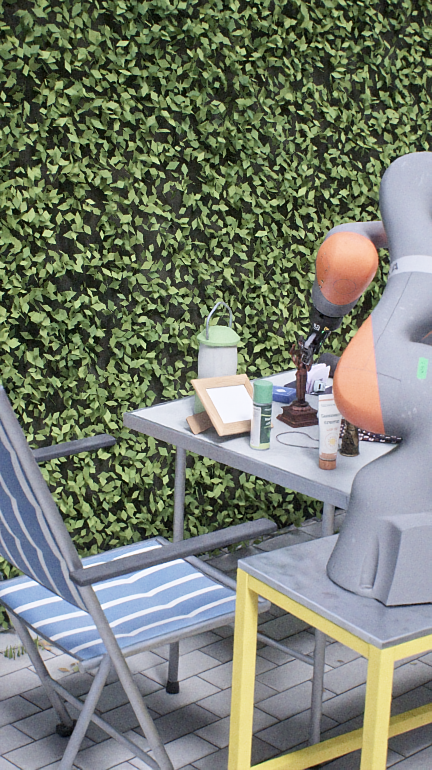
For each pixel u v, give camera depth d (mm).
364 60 4576
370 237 3396
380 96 4618
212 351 3580
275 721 3712
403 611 2764
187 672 3930
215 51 4199
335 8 4484
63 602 3275
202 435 3528
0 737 3591
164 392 4270
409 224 2887
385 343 2778
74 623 3187
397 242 2892
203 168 4176
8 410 2680
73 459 4189
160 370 4322
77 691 3814
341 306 3393
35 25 3678
